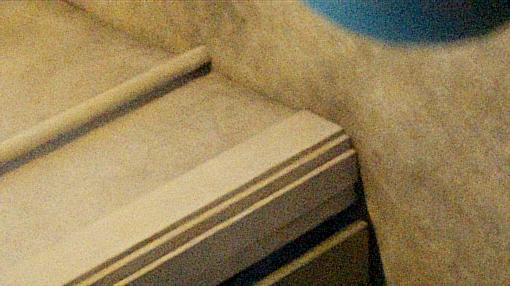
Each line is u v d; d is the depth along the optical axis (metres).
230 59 2.295
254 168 2.040
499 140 1.837
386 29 0.104
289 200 2.042
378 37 0.109
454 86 1.869
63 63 2.463
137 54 2.453
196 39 2.358
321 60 2.091
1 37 2.597
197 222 1.956
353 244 2.123
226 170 2.046
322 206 2.110
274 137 2.111
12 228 2.010
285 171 2.041
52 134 2.179
